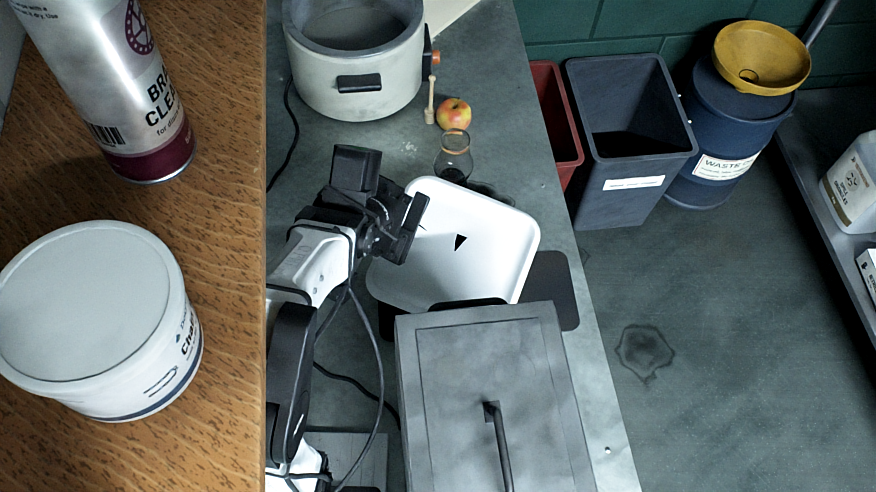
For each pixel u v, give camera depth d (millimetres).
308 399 570
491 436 681
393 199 890
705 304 2054
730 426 1868
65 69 409
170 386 411
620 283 2083
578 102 1918
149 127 464
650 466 1808
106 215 496
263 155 535
